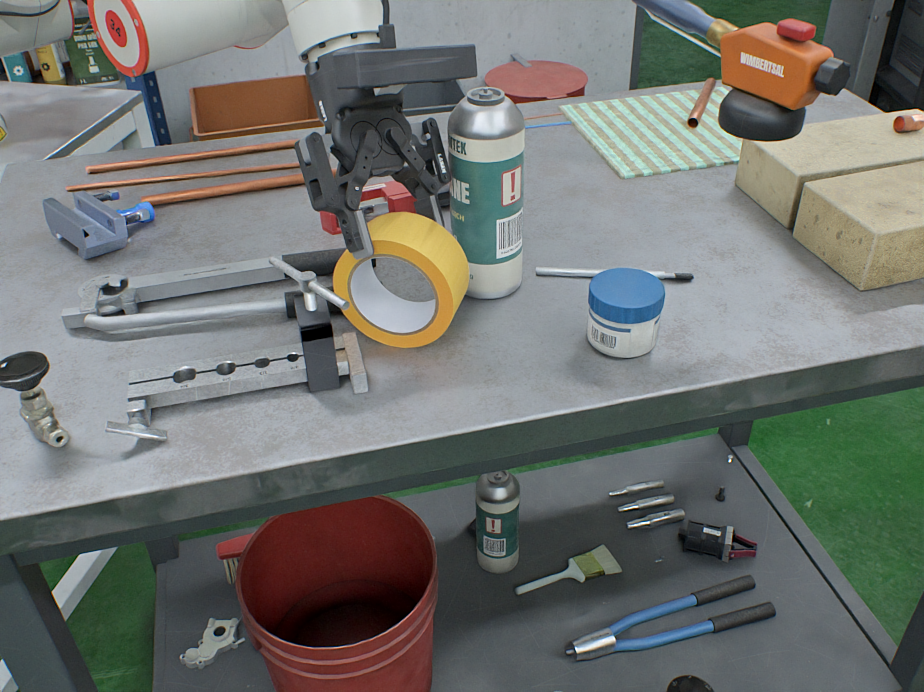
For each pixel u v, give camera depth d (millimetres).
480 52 2839
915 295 849
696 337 802
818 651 1314
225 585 1433
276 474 685
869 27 2404
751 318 824
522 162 793
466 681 1286
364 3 714
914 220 834
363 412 728
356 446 696
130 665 1522
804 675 1283
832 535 1722
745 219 975
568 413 727
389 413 726
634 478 1607
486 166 771
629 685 1276
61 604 1376
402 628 1076
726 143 1126
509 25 2812
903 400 2039
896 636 1538
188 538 1748
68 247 955
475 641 1340
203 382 732
